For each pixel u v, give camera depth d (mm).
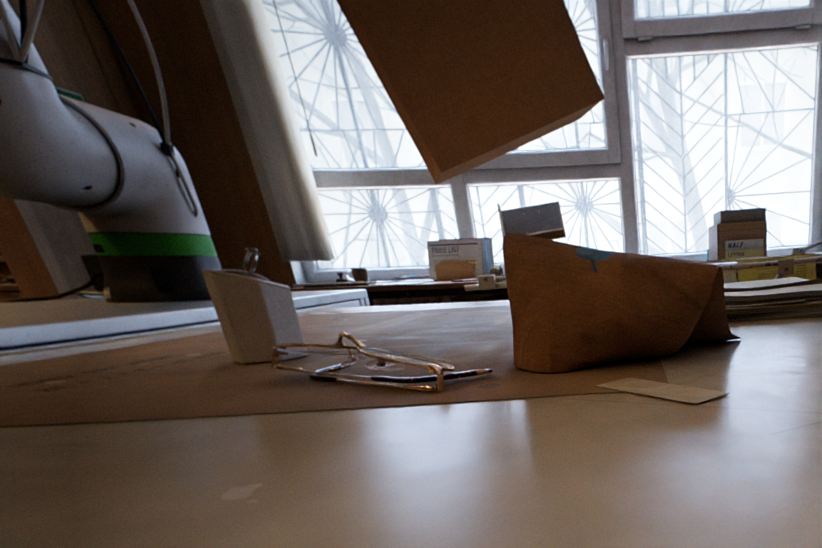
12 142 742
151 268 942
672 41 3584
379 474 195
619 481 177
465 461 203
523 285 356
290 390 333
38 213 2964
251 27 3307
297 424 263
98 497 189
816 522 144
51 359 480
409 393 311
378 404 290
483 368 372
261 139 3472
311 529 157
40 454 237
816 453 191
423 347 478
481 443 222
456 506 166
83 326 628
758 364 340
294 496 180
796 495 160
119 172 861
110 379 387
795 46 3631
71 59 3228
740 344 413
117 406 310
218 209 3709
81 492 194
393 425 254
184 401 316
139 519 171
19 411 307
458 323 649
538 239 362
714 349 399
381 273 3957
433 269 3373
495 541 144
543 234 3421
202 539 155
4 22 729
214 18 3306
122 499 186
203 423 272
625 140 3740
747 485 169
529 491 174
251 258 3801
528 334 352
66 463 224
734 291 600
